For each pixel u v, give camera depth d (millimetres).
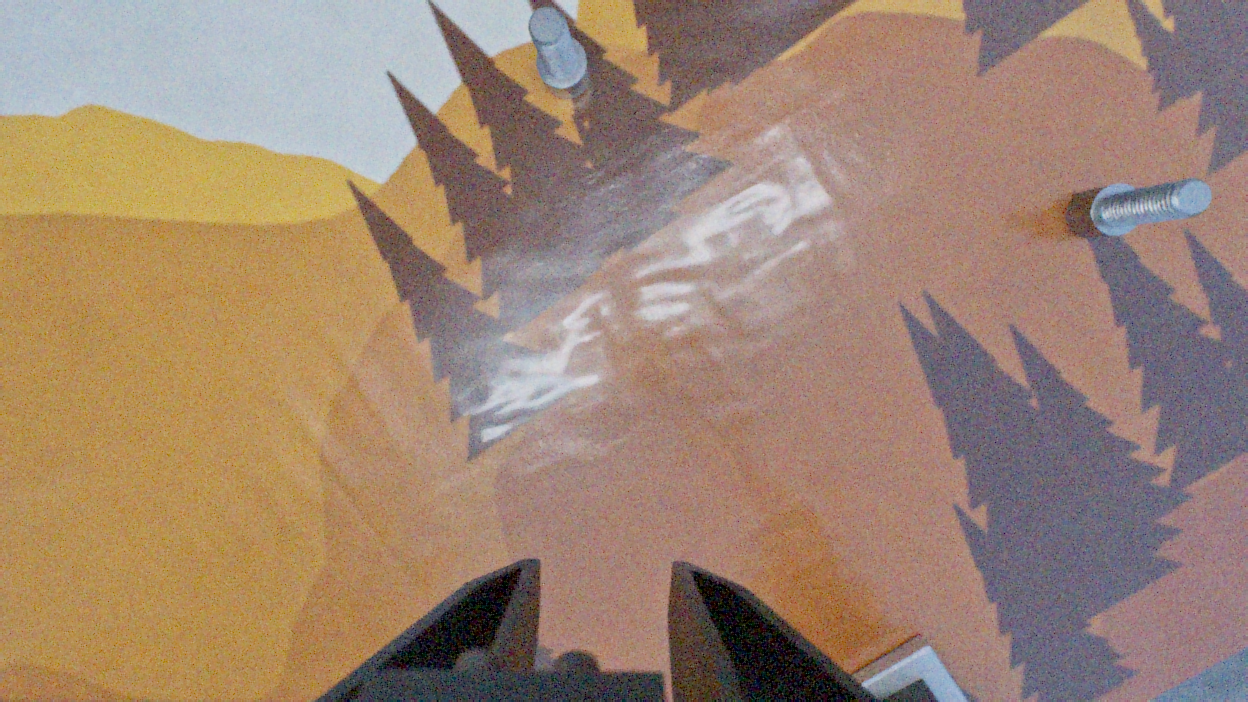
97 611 392
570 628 380
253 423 372
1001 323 345
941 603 367
